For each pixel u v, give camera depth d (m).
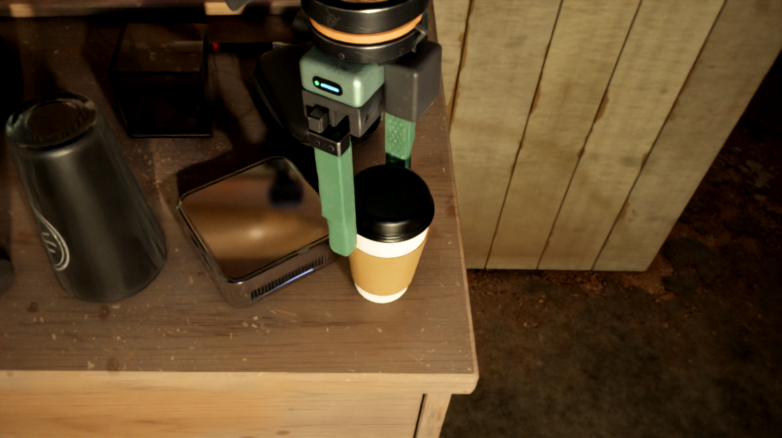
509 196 1.409
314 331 0.508
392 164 0.489
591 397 1.421
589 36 1.106
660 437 1.372
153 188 0.592
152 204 0.580
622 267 1.613
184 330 0.503
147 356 0.488
